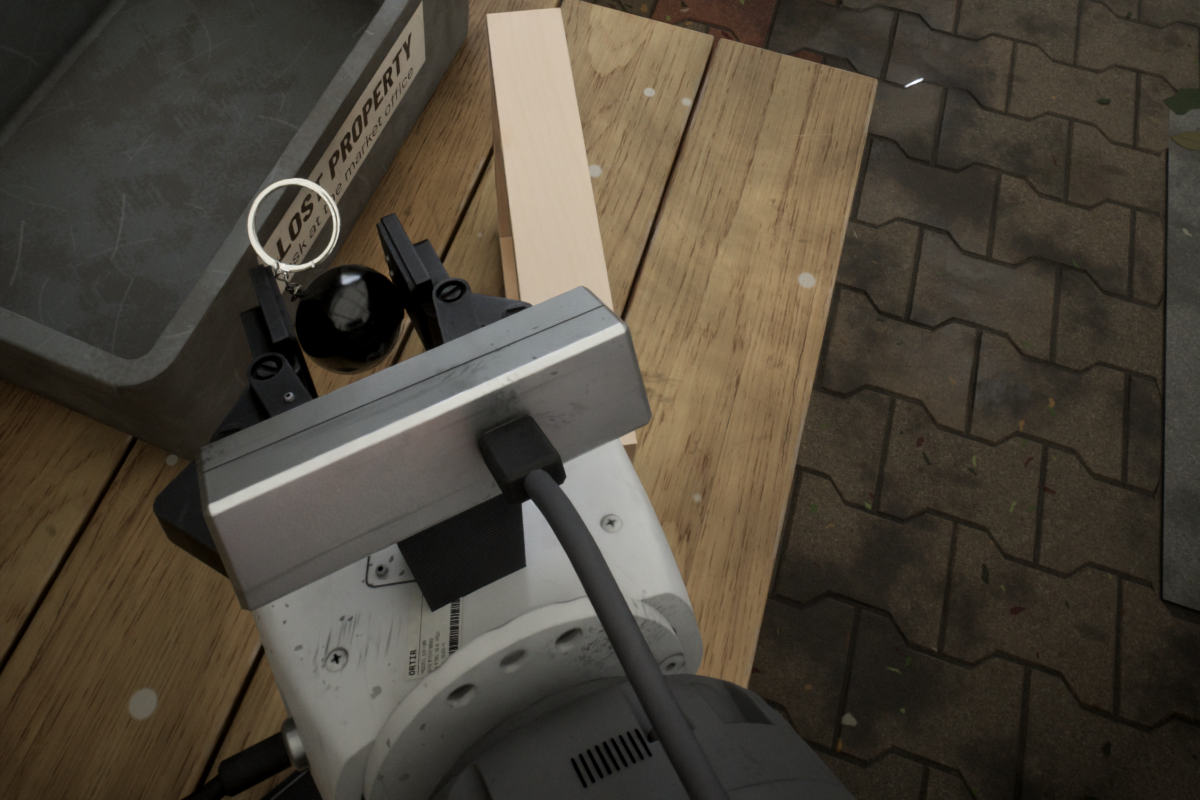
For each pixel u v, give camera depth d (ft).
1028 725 4.256
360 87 2.203
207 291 1.825
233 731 1.882
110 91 2.666
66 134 2.589
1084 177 5.773
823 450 4.888
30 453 2.160
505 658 0.782
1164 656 4.409
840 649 4.408
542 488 0.676
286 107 2.645
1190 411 5.016
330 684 0.798
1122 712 4.288
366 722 0.771
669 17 6.393
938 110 6.023
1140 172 5.798
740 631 1.987
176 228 2.443
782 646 4.411
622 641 0.605
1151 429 4.968
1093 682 4.348
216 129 2.604
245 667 1.941
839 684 4.333
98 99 2.651
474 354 0.787
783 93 2.718
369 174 2.436
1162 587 4.566
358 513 0.729
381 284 1.228
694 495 2.130
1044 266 5.457
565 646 0.781
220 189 2.505
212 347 1.948
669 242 2.463
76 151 2.561
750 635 1.983
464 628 0.805
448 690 0.743
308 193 2.127
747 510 2.115
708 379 2.272
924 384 5.077
